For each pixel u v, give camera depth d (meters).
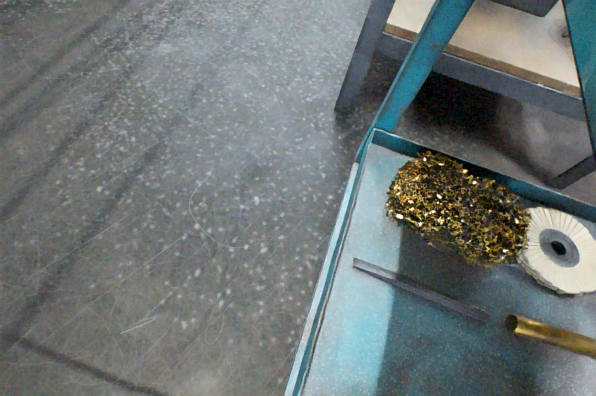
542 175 0.779
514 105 0.896
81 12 0.845
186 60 0.809
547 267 0.407
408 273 0.391
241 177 0.662
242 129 0.724
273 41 0.892
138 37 0.827
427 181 0.383
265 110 0.762
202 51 0.833
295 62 0.861
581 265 0.416
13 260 0.526
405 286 0.373
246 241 0.595
